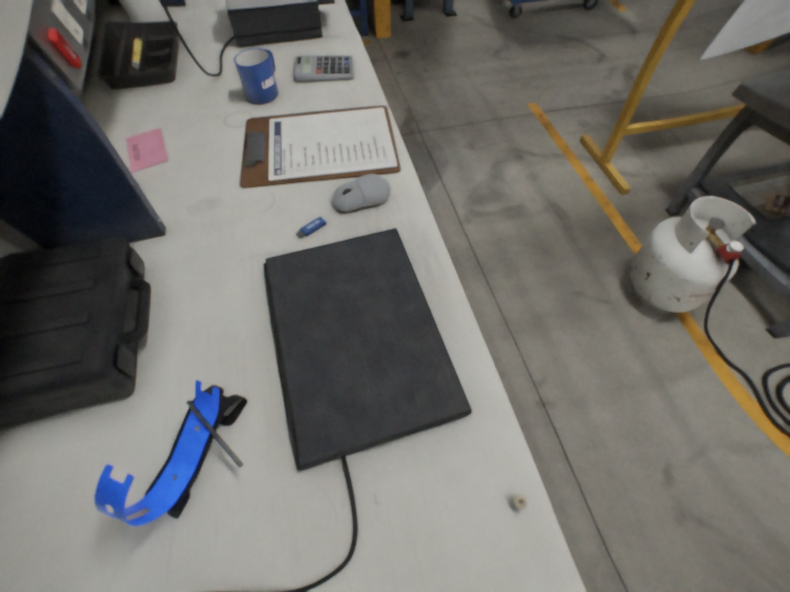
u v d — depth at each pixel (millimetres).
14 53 467
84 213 670
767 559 1261
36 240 690
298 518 506
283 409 581
